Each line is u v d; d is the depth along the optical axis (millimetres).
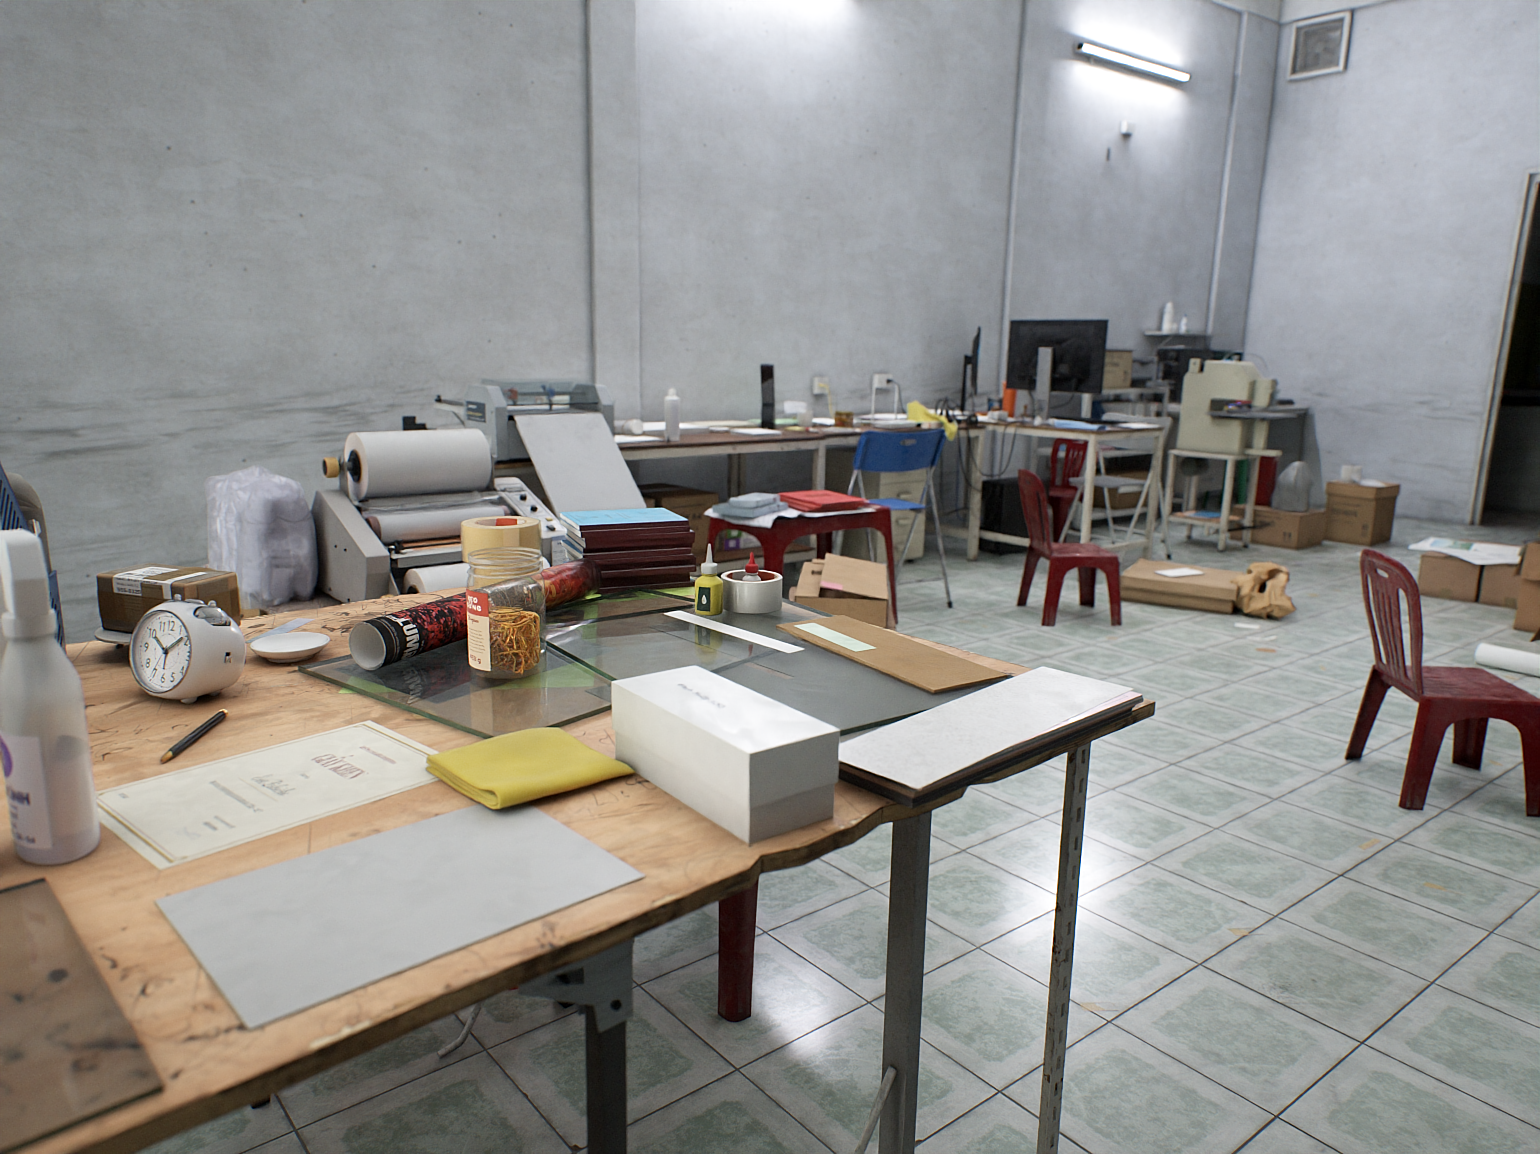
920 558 6055
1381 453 7955
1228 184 8087
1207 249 8142
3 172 3596
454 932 783
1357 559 6281
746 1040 1870
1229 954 2170
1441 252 7511
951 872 2474
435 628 1411
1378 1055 1875
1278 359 8442
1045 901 2356
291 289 4198
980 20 6247
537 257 4804
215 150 3959
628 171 4965
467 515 2860
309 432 4331
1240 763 3164
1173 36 7409
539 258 4811
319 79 4132
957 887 2407
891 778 998
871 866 2494
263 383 4194
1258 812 2833
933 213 6286
